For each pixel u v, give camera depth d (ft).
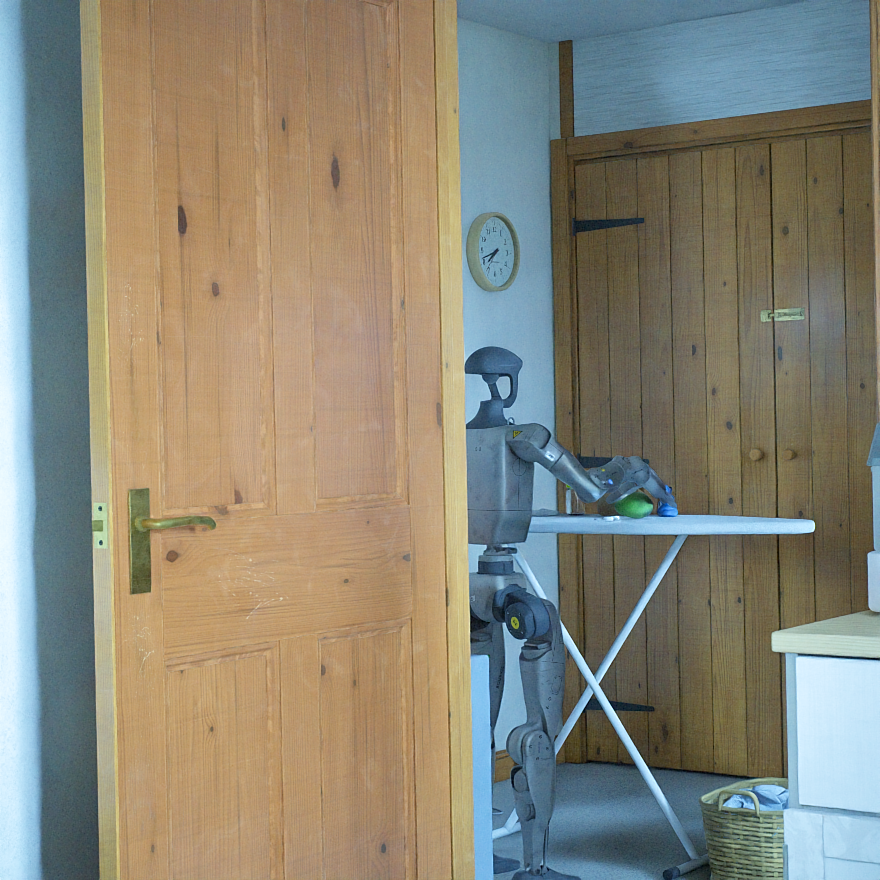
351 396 10.269
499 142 19.757
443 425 11.114
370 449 10.409
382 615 10.413
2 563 9.133
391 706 10.541
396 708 10.581
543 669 14.789
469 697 11.349
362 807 10.300
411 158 10.710
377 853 10.410
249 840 9.497
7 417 9.170
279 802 9.656
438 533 10.885
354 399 10.291
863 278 18.467
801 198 18.837
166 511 9.005
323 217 10.082
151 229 8.898
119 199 8.720
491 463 14.837
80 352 9.566
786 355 18.962
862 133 18.448
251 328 9.566
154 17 8.998
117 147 8.715
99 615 8.684
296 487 9.791
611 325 20.150
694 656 19.635
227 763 9.364
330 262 10.128
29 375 9.288
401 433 10.626
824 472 18.743
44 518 9.354
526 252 20.150
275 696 9.644
